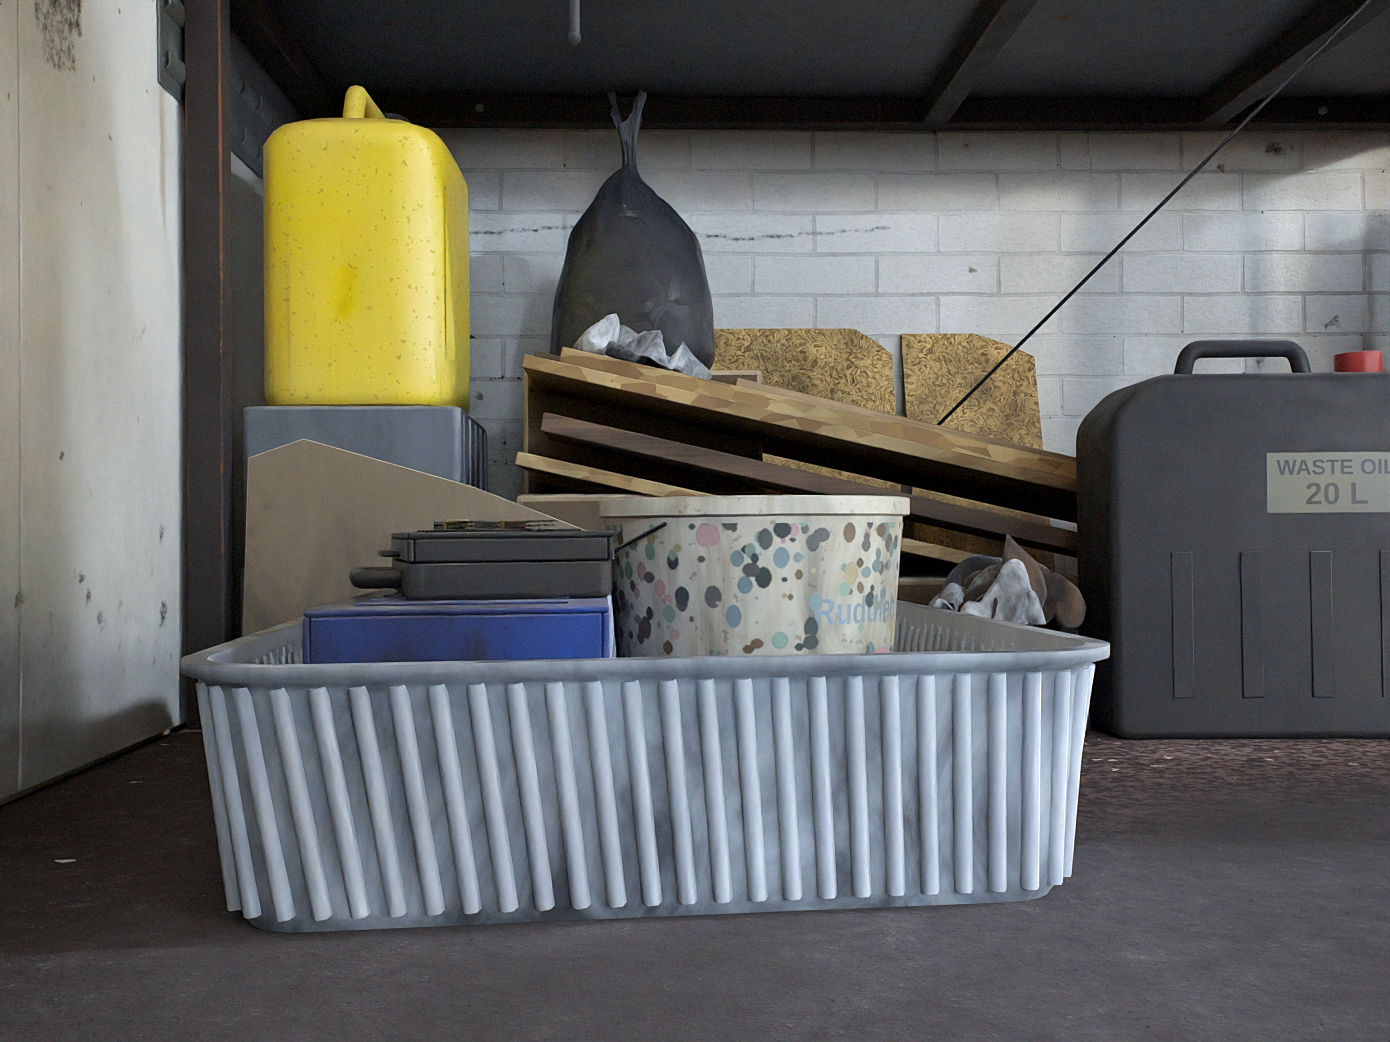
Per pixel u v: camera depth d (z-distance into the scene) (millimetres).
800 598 970
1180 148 2313
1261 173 2319
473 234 2258
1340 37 1872
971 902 837
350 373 1655
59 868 950
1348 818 1078
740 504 956
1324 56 2068
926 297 2290
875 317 2285
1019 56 2048
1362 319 2322
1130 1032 624
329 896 782
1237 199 2316
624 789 796
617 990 685
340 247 1657
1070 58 2060
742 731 795
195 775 1310
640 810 793
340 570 1611
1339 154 2325
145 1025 644
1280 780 1240
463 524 1003
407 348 1659
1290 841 1000
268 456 1625
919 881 825
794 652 972
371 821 779
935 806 815
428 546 892
